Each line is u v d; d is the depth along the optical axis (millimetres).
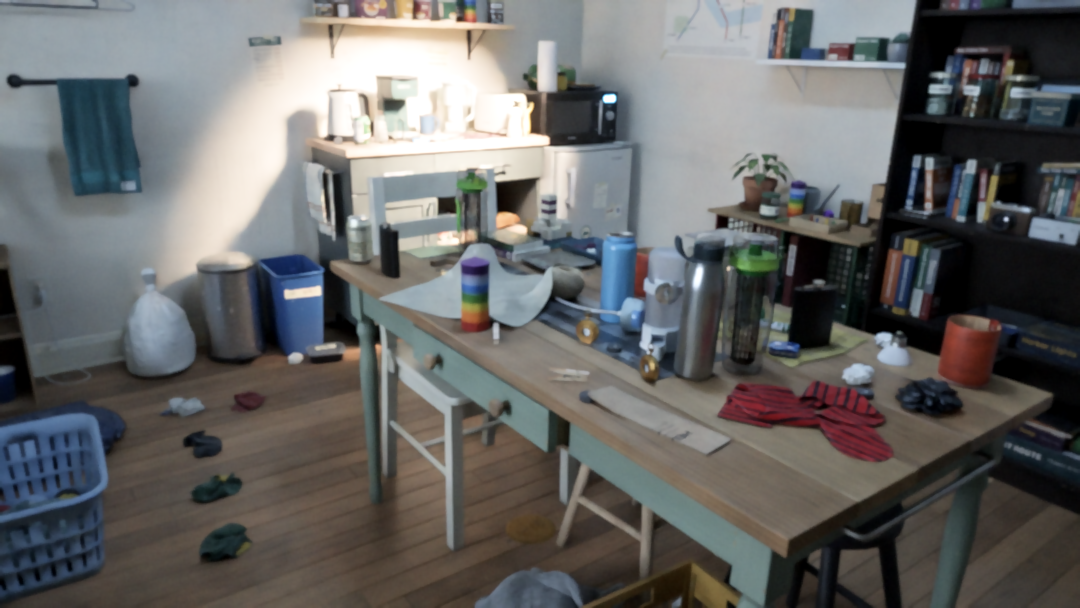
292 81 3376
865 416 1232
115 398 2901
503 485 2376
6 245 2919
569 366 1410
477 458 2530
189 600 1858
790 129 3238
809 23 3043
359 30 3488
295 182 3506
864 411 1237
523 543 2099
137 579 1927
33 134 2874
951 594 1475
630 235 1619
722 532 1072
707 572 1566
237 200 3376
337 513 2216
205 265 3122
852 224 2900
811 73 3111
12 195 2887
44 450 2208
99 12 2891
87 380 3050
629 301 1560
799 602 1895
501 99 3605
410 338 1828
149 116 3084
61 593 1872
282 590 1899
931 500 1137
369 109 3408
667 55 3731
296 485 2353
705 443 1133
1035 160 2460
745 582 1039
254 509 2227
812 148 3167
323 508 2239
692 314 1322
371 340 2099
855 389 1339
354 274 1950
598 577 1970
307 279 3239
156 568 1968
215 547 2010
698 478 1047
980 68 2442
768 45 3255
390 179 2144
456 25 3537
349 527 2153
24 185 2901
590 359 1445
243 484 2352
